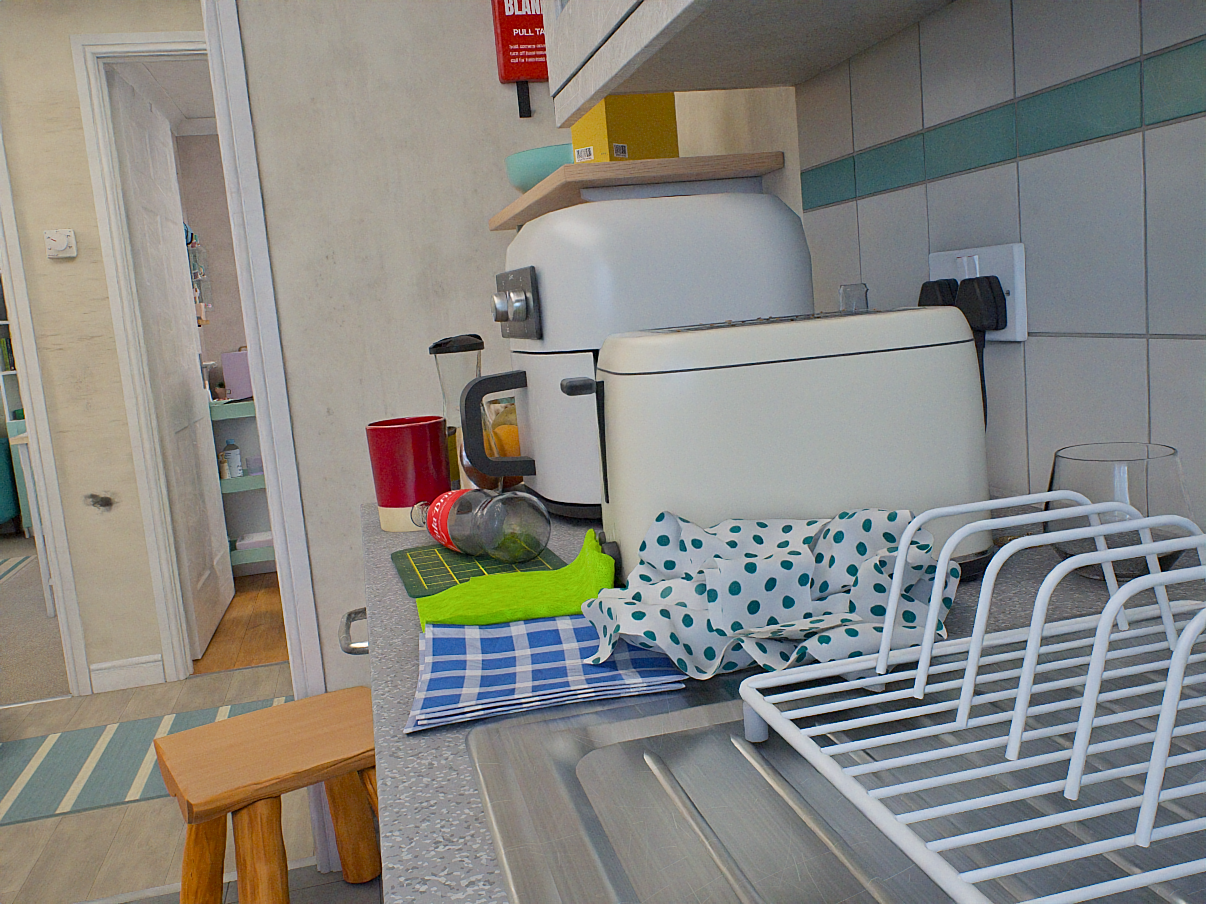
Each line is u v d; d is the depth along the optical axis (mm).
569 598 756
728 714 553
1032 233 919
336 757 1810
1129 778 448
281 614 4261
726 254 1009
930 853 360
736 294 1014
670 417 688
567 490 1029
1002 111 939
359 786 2111
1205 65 719
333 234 2097
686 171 1389
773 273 1024
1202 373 753
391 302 2138
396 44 2085
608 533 779
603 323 987
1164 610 518
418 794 489
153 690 3477
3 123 3268
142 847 2405
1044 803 433
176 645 3543
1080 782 388
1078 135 849
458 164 2138
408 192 2122
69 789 2751
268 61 2035
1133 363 818
